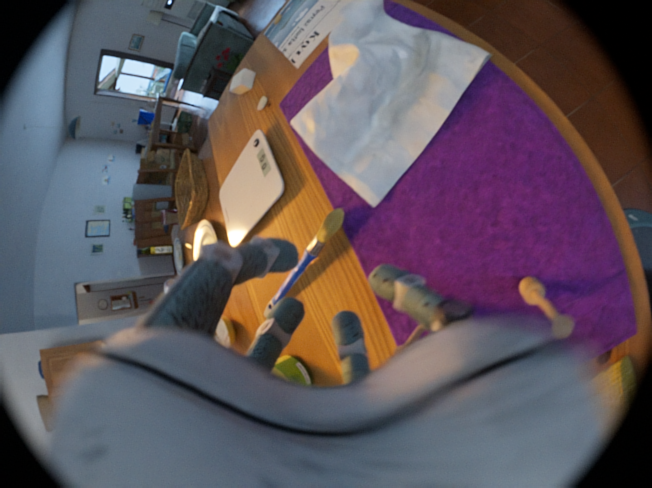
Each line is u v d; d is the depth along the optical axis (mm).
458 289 191
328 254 309
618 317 72
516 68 120
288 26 341
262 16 1729
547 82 423
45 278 1966
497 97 141
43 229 2131
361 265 269
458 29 147
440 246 203
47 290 1938
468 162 175
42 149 1785
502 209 158
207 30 1325
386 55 175
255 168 393
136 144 4303
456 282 193
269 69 388
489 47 132
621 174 279
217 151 564
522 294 139
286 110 347
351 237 276
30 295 1584
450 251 196
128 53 2349
